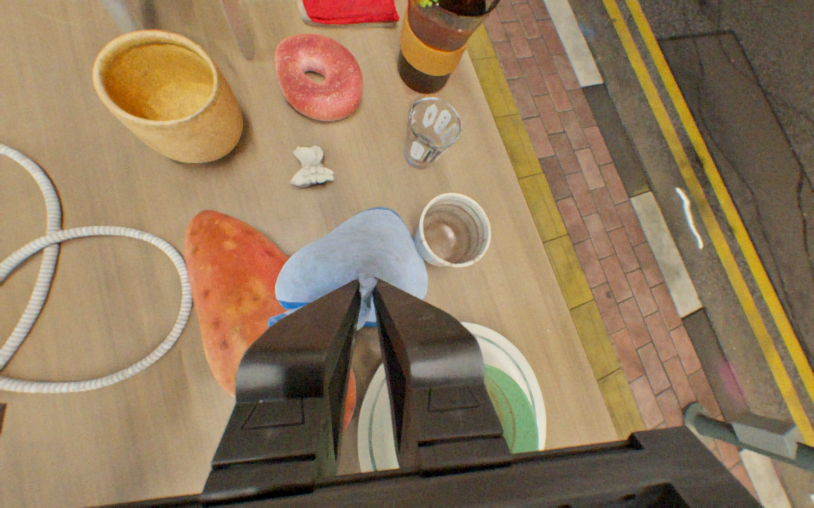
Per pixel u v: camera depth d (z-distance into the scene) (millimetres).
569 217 1289
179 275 245
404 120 325
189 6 291
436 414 65
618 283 1287
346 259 145
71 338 221
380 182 304
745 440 1059
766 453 1018
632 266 1324
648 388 1222
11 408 206
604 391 1169
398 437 94
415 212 307
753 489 1252
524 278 323
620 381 1193
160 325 235
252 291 183
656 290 1330
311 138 295
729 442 1119
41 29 255
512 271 321
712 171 1574
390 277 157
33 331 216
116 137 253
